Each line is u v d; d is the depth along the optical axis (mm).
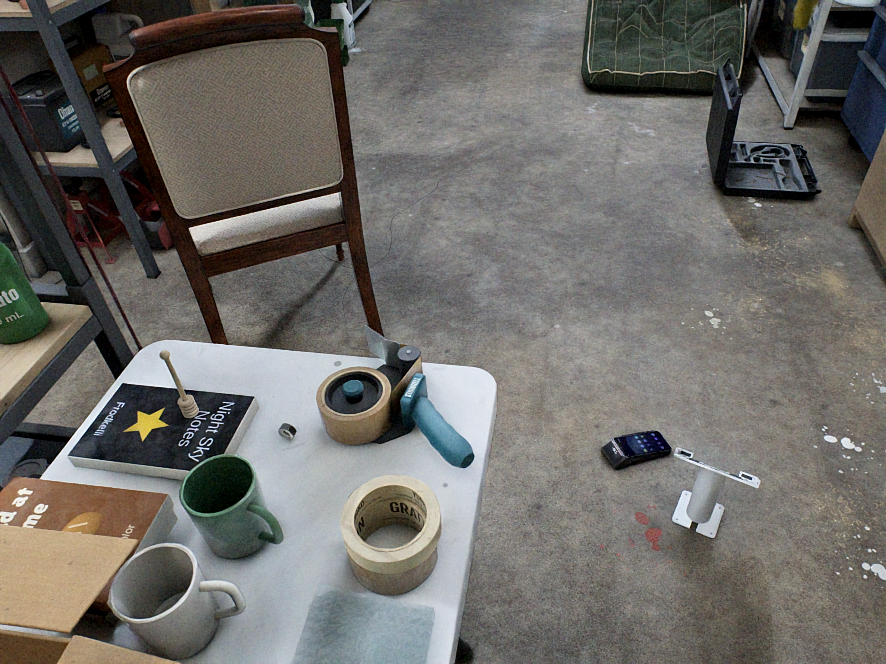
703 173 2816
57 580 563
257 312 2243
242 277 2403
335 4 4094
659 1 3711
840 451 1691
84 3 1967
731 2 3608
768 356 1964
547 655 1344
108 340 1002
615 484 1649
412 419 835
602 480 1660
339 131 1642
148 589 656
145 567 642
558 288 2262
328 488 788
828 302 2137
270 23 1367
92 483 811
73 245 916
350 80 3852
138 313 2271
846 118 2823
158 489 799
